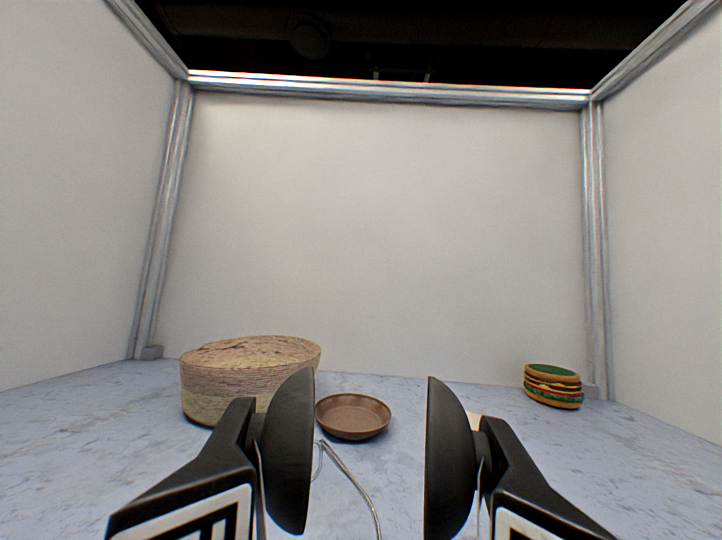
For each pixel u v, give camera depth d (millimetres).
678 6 1301
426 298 763
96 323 637
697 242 536
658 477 373
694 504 325
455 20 1369
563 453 412
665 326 581
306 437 58
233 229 802
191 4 1413
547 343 740
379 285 770
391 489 306
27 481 283
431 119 834
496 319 751
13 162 475
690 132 563
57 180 540
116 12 635
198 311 772
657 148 625
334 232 794
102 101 616
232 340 618
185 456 337
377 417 473
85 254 601
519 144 817
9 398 459
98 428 386
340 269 779
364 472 331
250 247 793
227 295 776
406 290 767
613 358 693
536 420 524
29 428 376
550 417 544
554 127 821
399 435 425
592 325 729
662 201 605
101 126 617
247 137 840
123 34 655
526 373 654
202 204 814
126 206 690
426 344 746
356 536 244
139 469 309
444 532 55
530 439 447
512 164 809
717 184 513
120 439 364
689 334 538
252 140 838
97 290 633
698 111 552
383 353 746
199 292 779
